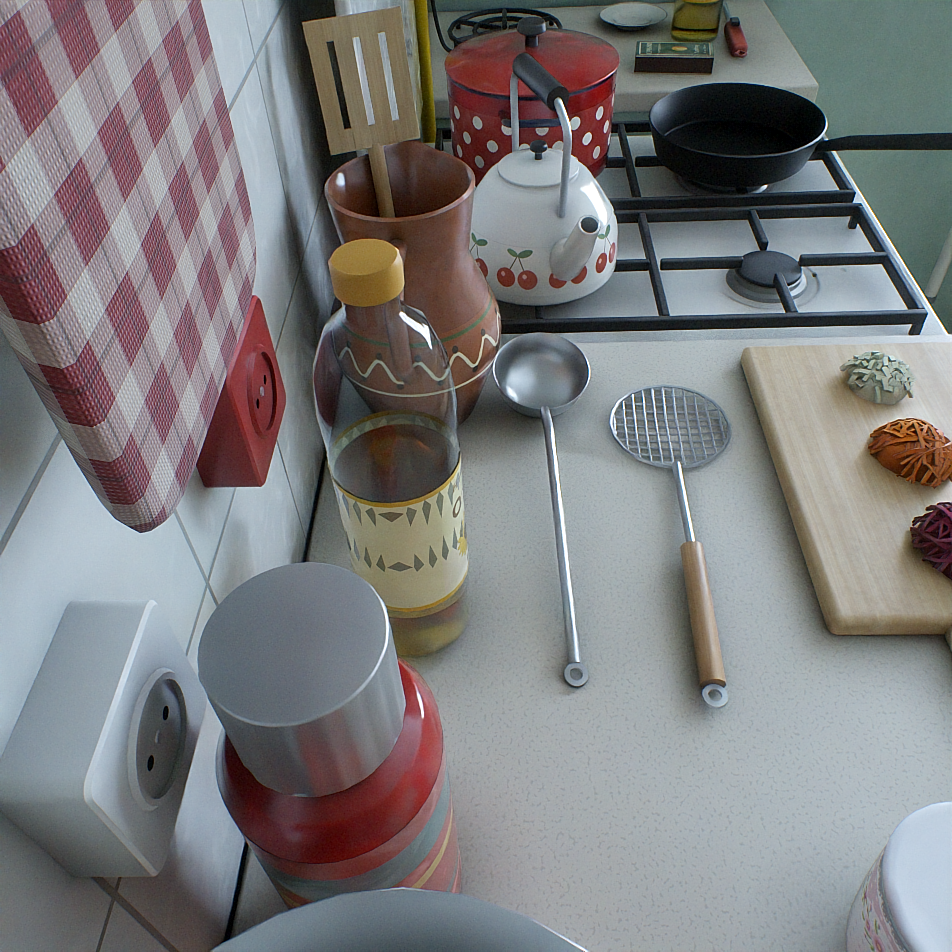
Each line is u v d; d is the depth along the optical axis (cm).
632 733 52.7
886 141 94.5
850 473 64.6
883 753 51.2
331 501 67.5
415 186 65.9
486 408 74.5
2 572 26.0
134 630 28.8
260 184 53.9
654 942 44.6
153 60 24.1
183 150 26.1
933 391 70.7
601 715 53.6
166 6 25.1
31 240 17.6
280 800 31.2
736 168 96.4
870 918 37.5
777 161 95.9
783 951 44.1
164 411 24.2
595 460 69.5
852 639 56.8
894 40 149.9
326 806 30.9
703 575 58.6
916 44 150.3
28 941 27.2
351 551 50.9
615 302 89.7
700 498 66.1
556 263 80.0
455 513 48.9
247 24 51.8
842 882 46.3
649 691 54.7
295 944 26.1
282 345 58.6
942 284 185.9
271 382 45.0
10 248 16.9
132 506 22.5
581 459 69.6
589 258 82.1
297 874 32.8
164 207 24.5
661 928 45.0
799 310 87.3
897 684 54.4
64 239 18.9
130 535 34.7
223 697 27.3
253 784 31.7
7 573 26.2
